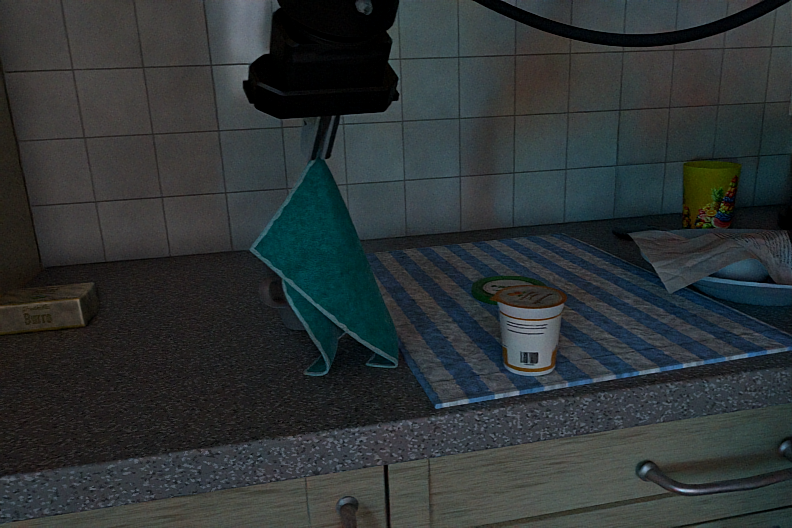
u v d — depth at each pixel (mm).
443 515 604
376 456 519
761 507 675
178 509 537
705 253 729
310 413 533
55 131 960
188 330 726
